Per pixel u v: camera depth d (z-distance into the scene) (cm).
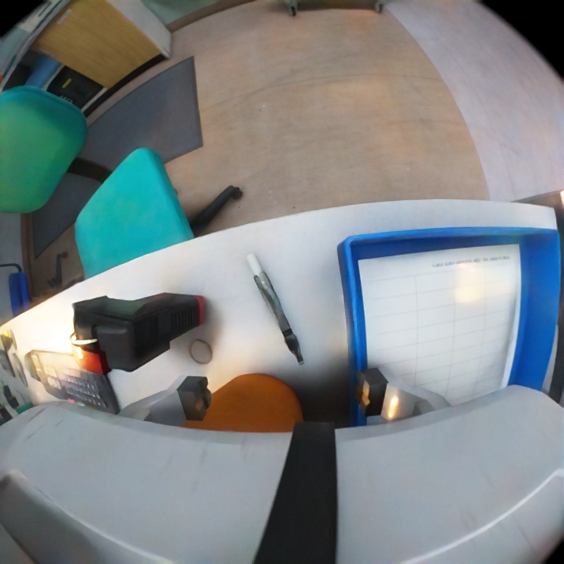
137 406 7.3
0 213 108.1
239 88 75.6
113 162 101.6
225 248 21.3
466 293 15.6
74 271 130.7
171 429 5.3
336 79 63.9
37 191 34.0
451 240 15.1
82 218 54.8
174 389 8.9
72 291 29.7
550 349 9.3
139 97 86.7
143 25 40.9
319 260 19.4
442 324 16.9
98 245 54.4
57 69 38.0
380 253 17.4
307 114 73.4
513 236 12.4
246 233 20.4
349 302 15.5
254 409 15.5
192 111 83.6
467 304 15.7
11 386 78.9
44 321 35.9
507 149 45.8
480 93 39.2
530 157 39.6
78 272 129.3
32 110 14.6
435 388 18.3
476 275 14.8
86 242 55.8
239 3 49.3
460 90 44.3
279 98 73.6
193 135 87.2
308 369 22.0
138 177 46.4
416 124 61.2
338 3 38.6
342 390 21.6
